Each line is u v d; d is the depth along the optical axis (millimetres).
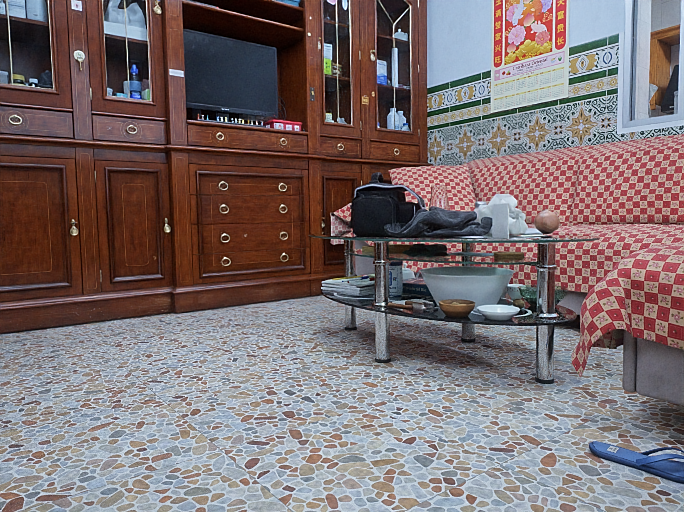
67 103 2411
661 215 2338
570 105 3018
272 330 2274
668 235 1843
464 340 2014
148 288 2678
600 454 1040
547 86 3121
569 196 2736
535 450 1080
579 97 2972
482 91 3508
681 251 1125
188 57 2848
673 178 2310
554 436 1146
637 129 2734
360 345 1983
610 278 1160
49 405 1393
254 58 3086
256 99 3108
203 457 1074
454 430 1187
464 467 1013
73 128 2441
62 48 2387
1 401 1431
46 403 1409
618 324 1130
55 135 2388
